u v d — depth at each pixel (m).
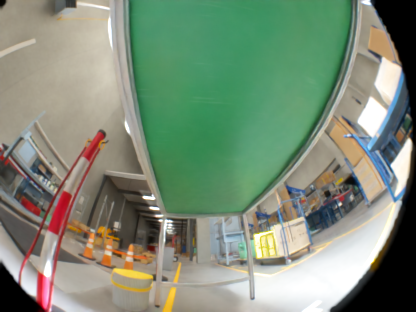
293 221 1.354
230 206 0.829
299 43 0.198
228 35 0.219
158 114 0.353
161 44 0.236
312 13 0.133
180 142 0.420
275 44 0.215
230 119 0.358
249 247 0.699
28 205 0.994
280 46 0.216
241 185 0.613
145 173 0.491
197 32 0.219
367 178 0.863
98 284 0.423
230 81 0.288
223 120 0.361
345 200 2.458
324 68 0.219
